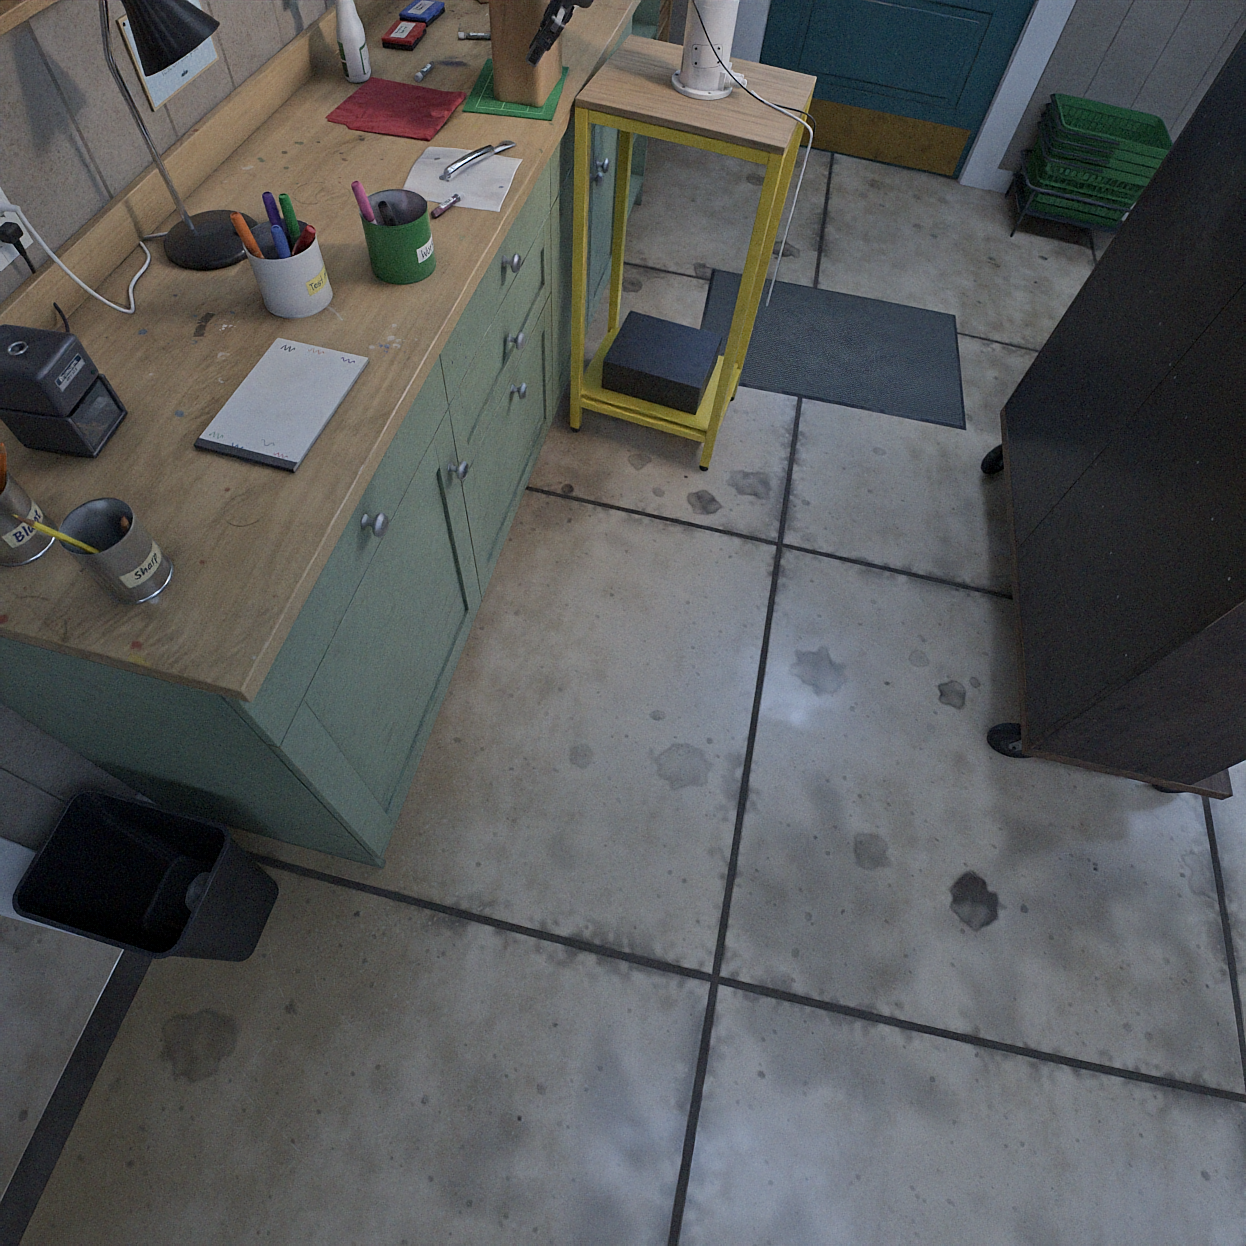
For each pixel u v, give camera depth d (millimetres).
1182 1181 1326
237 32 1261
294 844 1543
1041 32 2619
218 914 1233
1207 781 1562
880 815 1668
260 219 1188
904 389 2404
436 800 1619
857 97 2970
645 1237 1245
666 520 2065
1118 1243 1272
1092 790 1731
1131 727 1414
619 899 1538
